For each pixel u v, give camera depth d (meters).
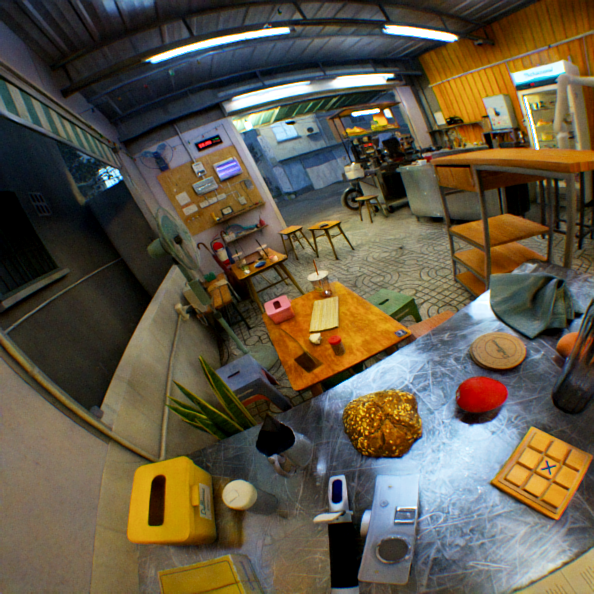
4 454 0.201
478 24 1.280
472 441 0.247
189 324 1.721
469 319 0.431
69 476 0.296
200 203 3.157
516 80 1.374
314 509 0.246
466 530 0.155
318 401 0.409
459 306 1.463
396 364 0.416
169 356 1.124
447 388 0.333
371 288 2.066
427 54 2.358
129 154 2.437
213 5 0.846
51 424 0.341
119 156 1.921
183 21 0.878
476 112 2.638
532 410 0.236
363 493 0.246
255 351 1.805
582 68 0.895
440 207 2.609
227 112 2.574
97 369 1.628
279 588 0.153
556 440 0.178
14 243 1.184
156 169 2.795
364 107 3.128
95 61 0.948
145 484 0.273
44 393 0.372
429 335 0.442
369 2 1.044
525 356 0.308
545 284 0.373
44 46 0.541
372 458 0.286
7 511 0.141
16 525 0.137
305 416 0.390
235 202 3.334
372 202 4.089
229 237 3.388
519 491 0.157
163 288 1.700
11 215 1.162
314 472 0.296
